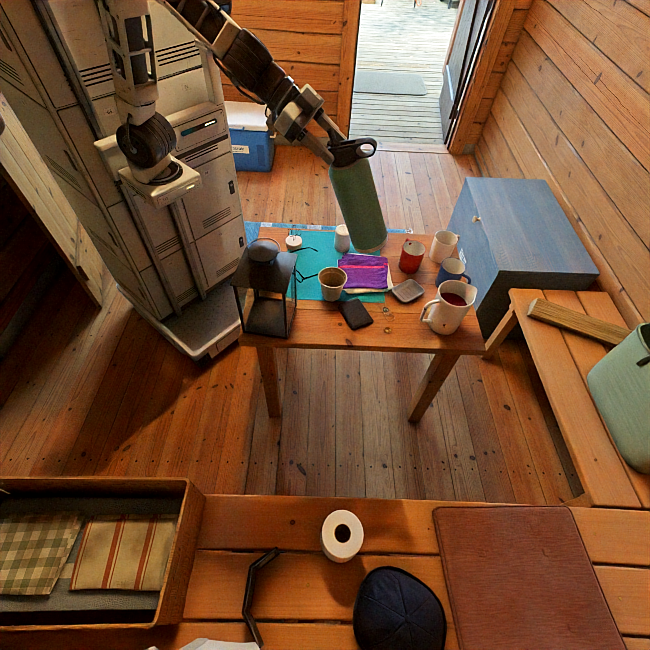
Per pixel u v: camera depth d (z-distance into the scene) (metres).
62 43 0.941
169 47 1.149
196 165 1.435
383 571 0.949
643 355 1.116
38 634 0.890
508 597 0.941
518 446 1.664
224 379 1.793
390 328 1.180
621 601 0.977
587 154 1.817
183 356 1.859
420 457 1.613
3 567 0.876
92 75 1.045
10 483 0.939
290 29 2.504
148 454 1.572
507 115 2.609
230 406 1.712
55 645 0.880
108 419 1.654
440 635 0.866
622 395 1.186
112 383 1.757
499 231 1.762
